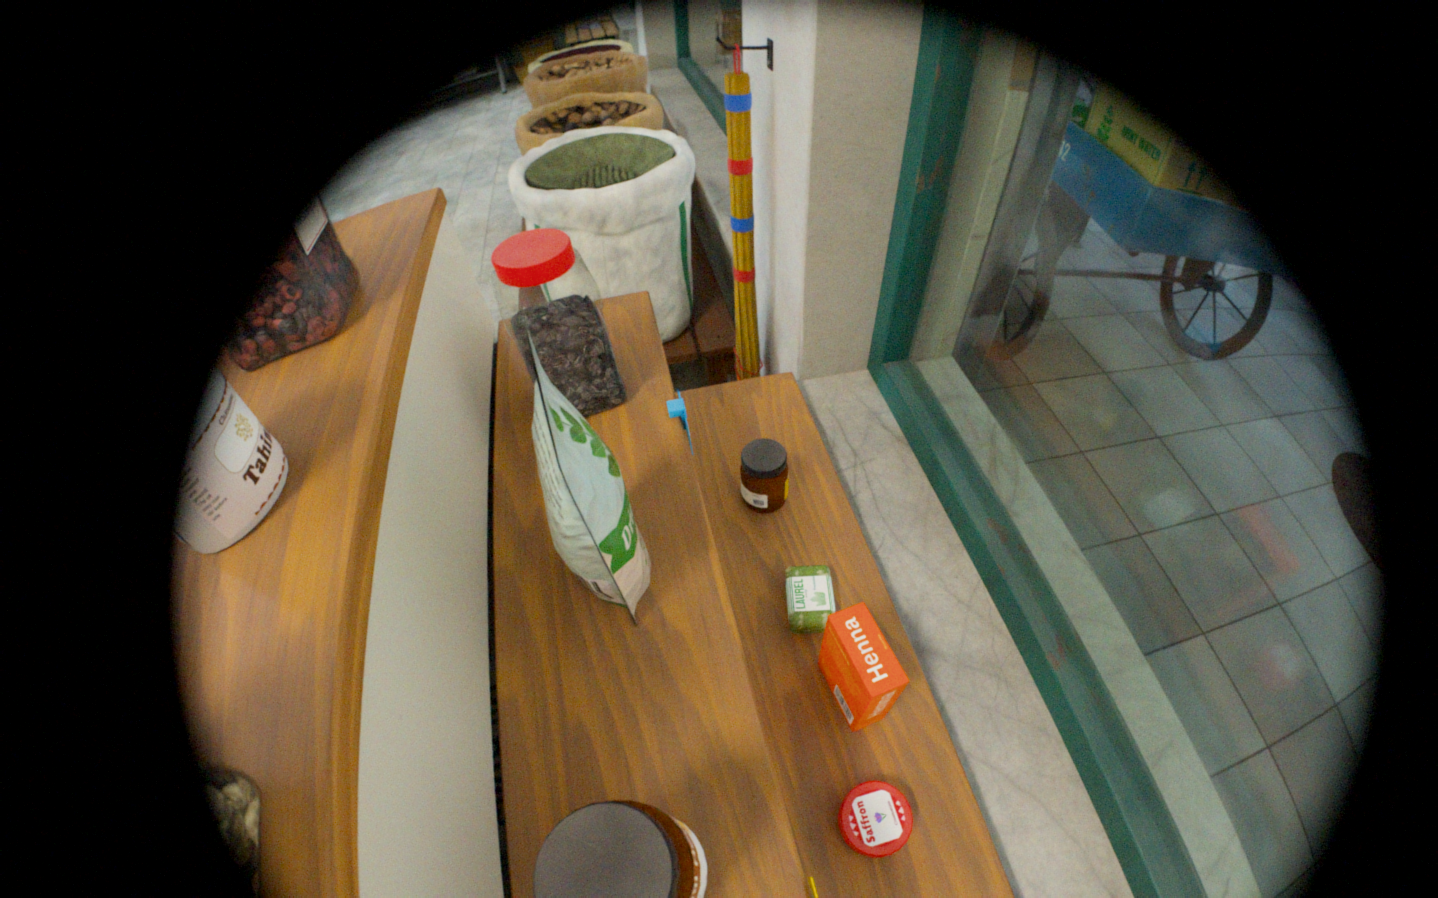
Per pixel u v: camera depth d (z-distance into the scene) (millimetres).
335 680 235
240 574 262
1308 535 1350
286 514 283
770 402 836
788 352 930
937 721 592
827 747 577
